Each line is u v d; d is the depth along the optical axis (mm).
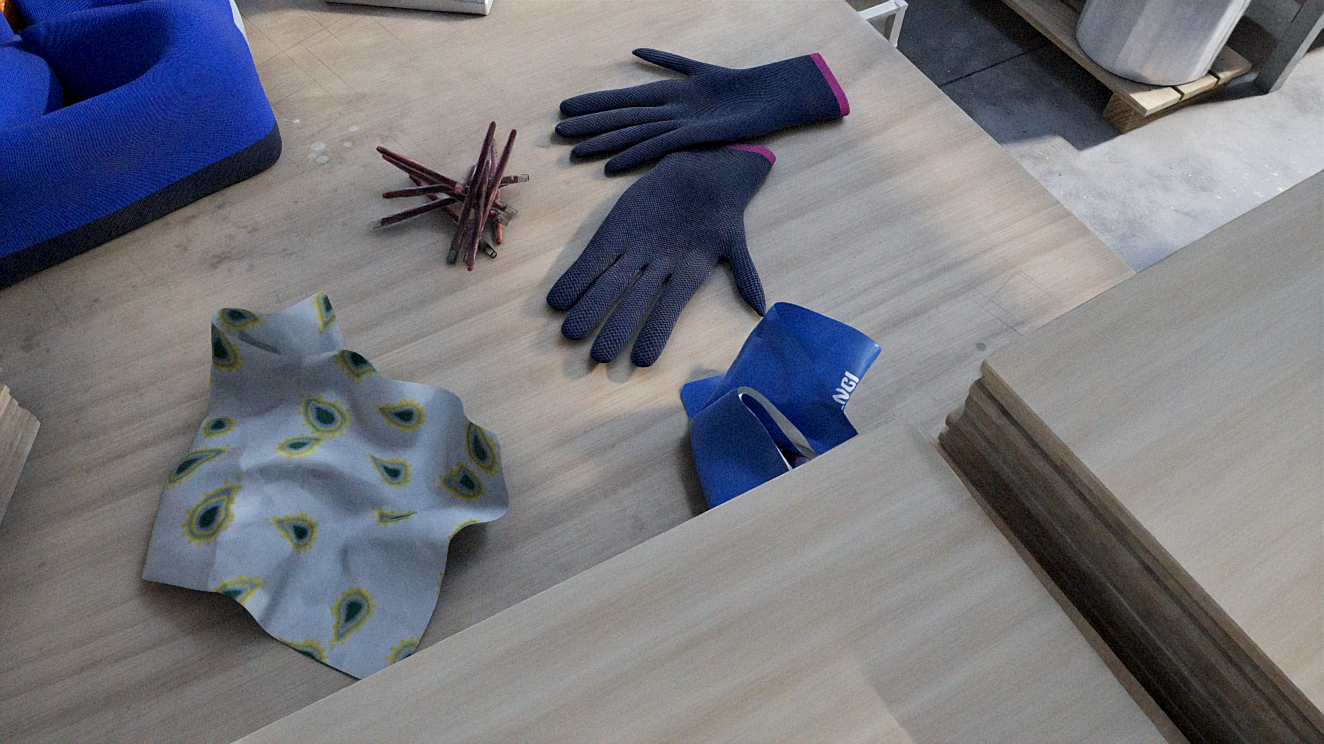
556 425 582
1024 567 253
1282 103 1869
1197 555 227
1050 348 261
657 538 257
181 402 590
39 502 552
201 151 653
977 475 292
